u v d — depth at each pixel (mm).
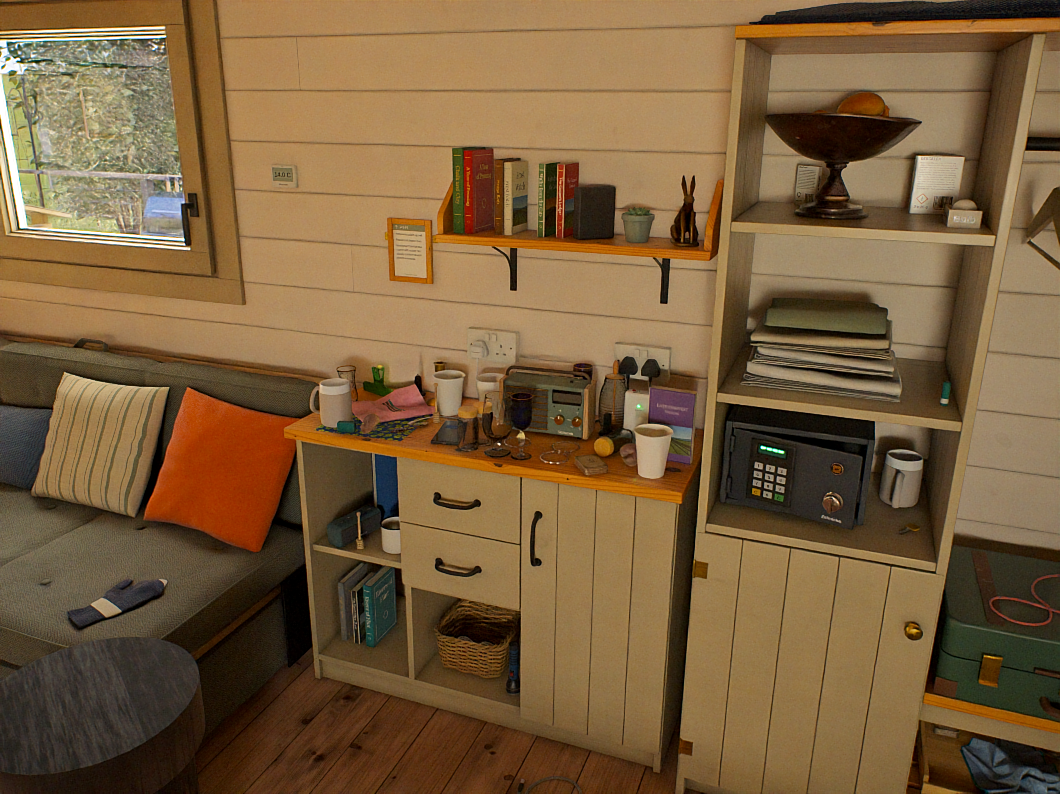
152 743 1527
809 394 1746
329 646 2508
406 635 2565
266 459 2374
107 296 2887
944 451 1793
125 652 1762
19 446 2696
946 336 1976
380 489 2478
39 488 2601
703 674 1953
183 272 2723
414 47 2238
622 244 2021
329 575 2478
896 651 1770
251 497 2360
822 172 1970
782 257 2057
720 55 1977
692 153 2064
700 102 2022
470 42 2180
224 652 2210
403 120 2309
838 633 1804
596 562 2020
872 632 1776
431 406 2359
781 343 1762
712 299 2148
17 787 1446
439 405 2332
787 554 1794
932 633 1731
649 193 2127
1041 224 1698
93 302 2918
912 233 1534
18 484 2681
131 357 2710
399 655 2470
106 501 2503
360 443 2153
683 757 2039
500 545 2106
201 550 2339
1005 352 1942
